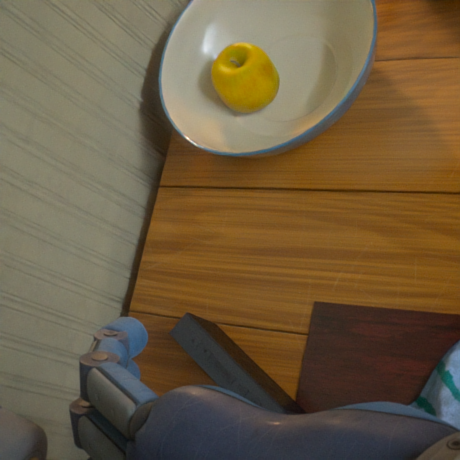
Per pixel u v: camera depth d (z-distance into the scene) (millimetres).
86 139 885
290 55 921
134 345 261
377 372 736
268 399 714
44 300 833
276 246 844
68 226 864
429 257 754
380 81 853
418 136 806
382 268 775
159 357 868
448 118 796
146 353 878
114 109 926
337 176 838
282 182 870
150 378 864
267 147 847
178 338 789
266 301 826
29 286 813
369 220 800
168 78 907
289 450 173
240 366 742
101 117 906
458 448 150
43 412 832
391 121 828
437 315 727
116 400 209
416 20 857
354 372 748
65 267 861
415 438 163
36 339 823
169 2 1013
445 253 747
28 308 812
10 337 790
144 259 927
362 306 768
